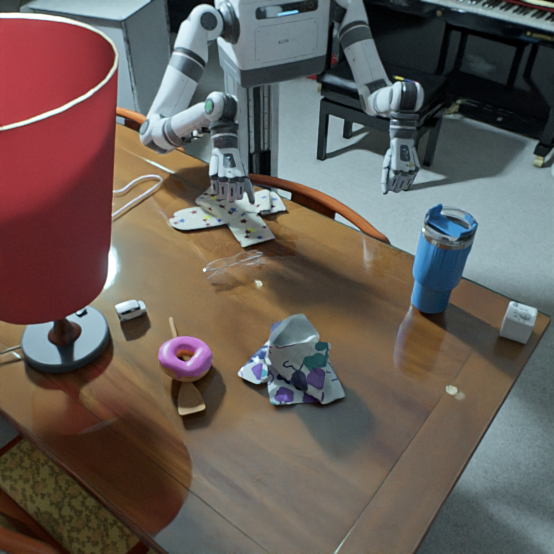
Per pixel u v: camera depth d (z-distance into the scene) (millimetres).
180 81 1570
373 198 2996
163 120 1506
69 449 1016
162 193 1579
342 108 2974
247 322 1239
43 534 1302
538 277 2575
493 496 1834
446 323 1244
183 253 1399
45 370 1124
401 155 1407
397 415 1075
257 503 949
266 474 987
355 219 1521
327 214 1609
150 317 1246
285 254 1401
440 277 1161
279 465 999
